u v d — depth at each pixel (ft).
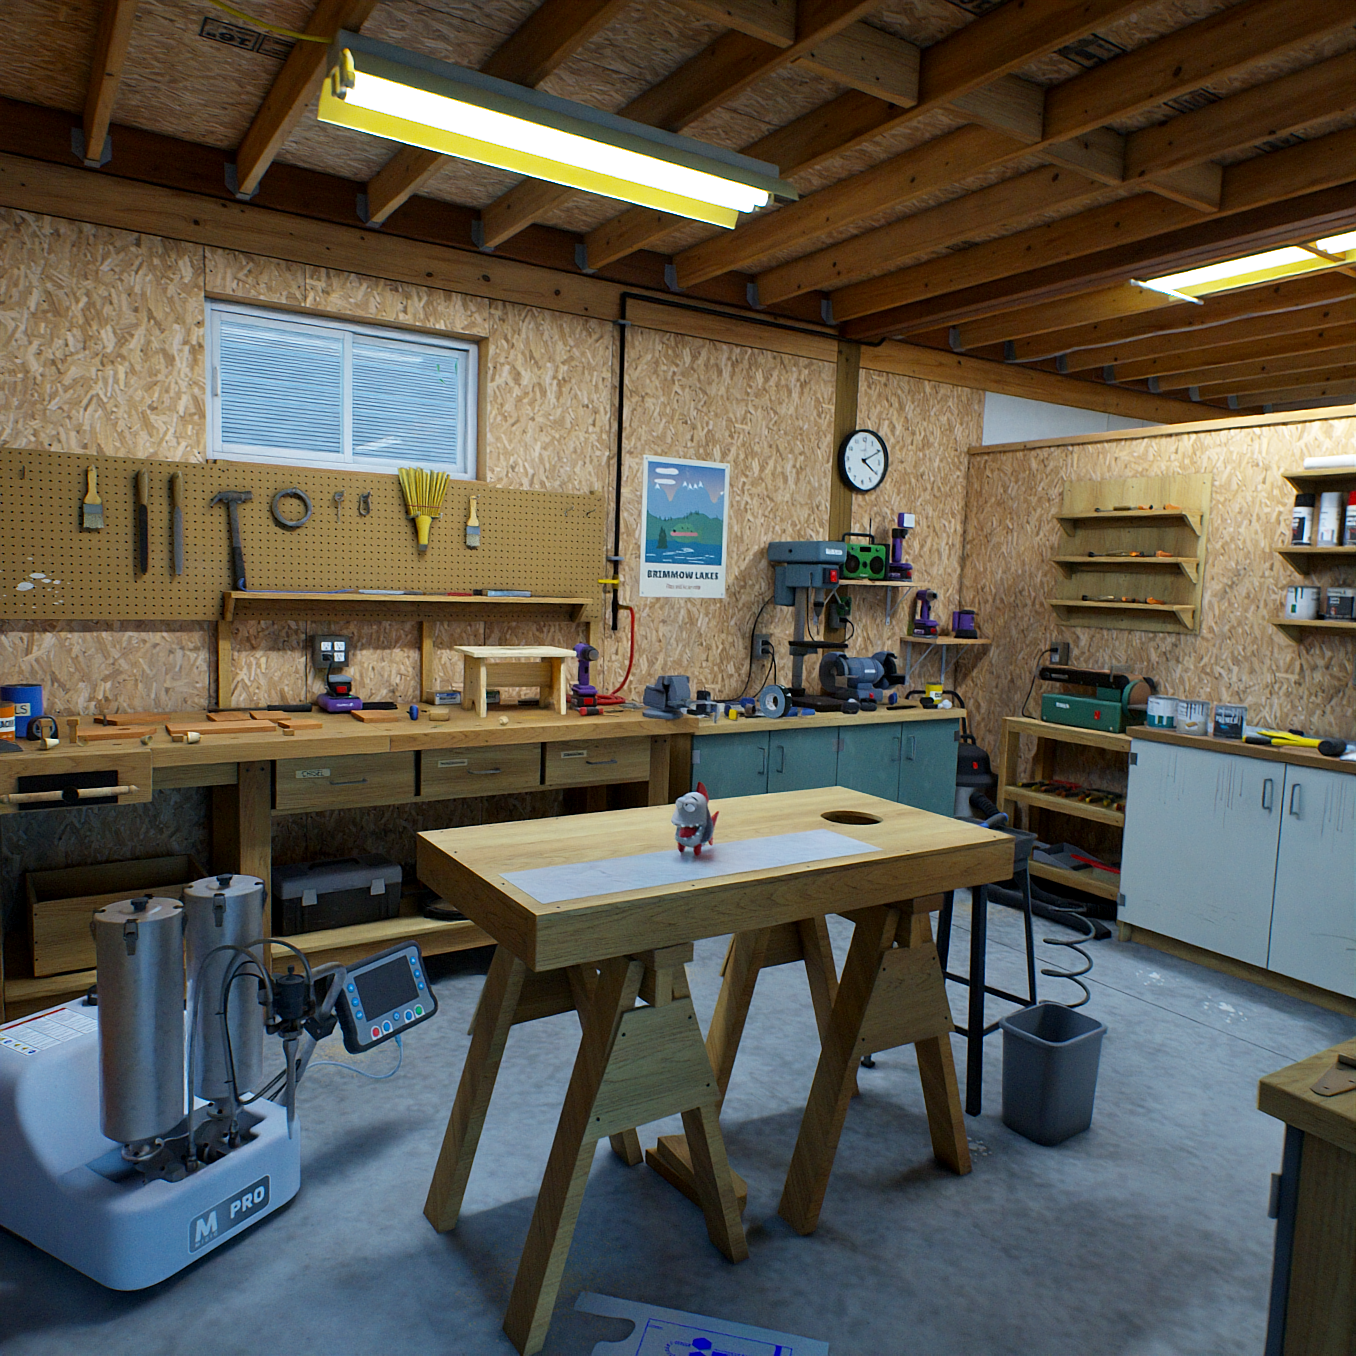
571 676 14.073
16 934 10.586
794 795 9.040
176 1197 6.592
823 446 16.053
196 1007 6.921
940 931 10.483
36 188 10.277
